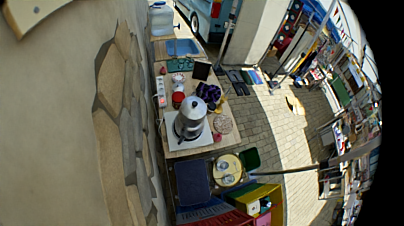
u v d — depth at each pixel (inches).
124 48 15.74
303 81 79.73
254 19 39.42
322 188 32.78
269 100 65.85
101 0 6.28
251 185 39.52
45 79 2.79
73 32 4.09
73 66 4.72
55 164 3.01
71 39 4.09
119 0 11.48
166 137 31.06
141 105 27.02
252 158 45.03
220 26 59.58
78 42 4.83
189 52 52.12
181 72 40.74
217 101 35.74
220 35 65.17
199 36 95.54
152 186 22.87
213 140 29.80
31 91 2.09
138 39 28.80
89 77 6.51
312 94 72.71
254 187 35.45
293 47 42.23
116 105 11.89
